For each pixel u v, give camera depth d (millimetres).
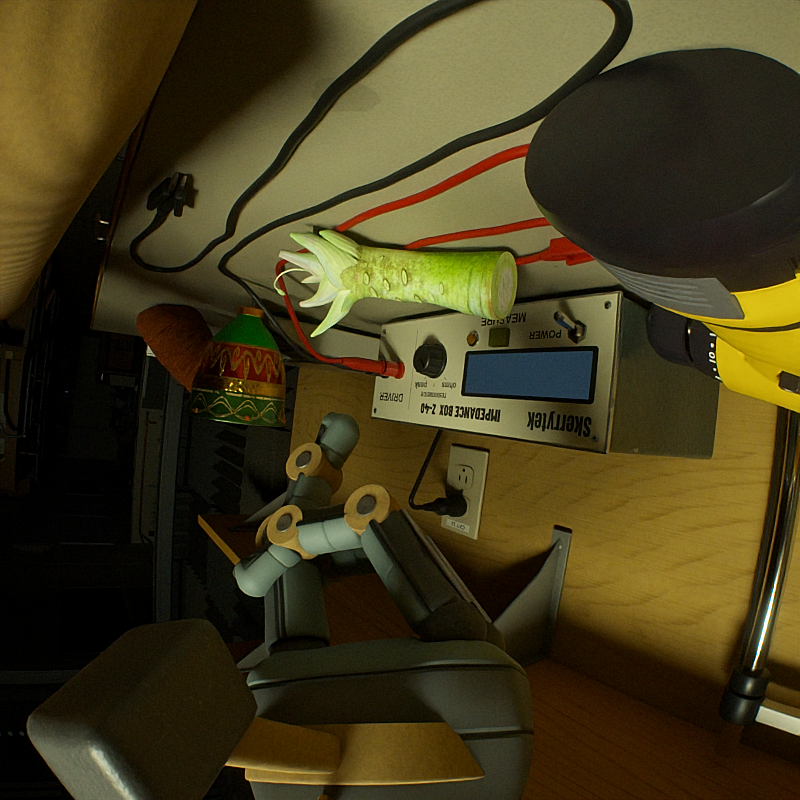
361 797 80
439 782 83
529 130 129
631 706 401
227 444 1440
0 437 3289
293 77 114
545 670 474
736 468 378
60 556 4118
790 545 291
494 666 99
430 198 188
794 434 296
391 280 235
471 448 648
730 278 82
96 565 4132
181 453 1745
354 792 81
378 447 822
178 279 373
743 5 63
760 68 62
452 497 626
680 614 401
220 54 104
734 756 306
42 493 6153
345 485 897
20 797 1061
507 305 238
